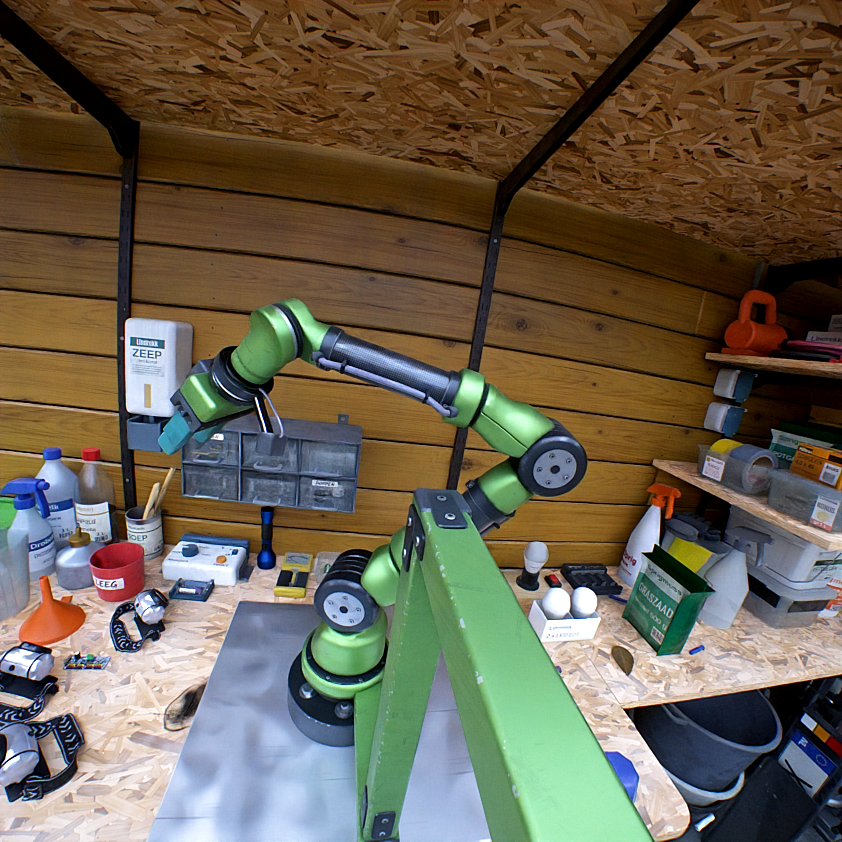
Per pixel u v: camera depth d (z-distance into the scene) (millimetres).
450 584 149
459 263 790
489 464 919
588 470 964
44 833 313
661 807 422
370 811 283
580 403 911
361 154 707
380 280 778
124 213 663
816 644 762
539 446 365
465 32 367
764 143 444
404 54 414
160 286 718
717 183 571
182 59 450
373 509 908
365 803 292
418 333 820
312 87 499
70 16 375
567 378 890
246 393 375
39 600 601
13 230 654
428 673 247
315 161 699
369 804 283
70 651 521
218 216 701
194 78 492
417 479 903
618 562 1062
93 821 333
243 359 361
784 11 268
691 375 937
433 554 174
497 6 327
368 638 459
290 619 669
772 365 734
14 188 628
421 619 233
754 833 909
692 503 1048
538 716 92
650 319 881
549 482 376
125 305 707
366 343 364
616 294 853
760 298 810
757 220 663
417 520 213
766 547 854
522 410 372
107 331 724
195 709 480
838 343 747
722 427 934
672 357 915
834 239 655
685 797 942
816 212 578
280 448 388
